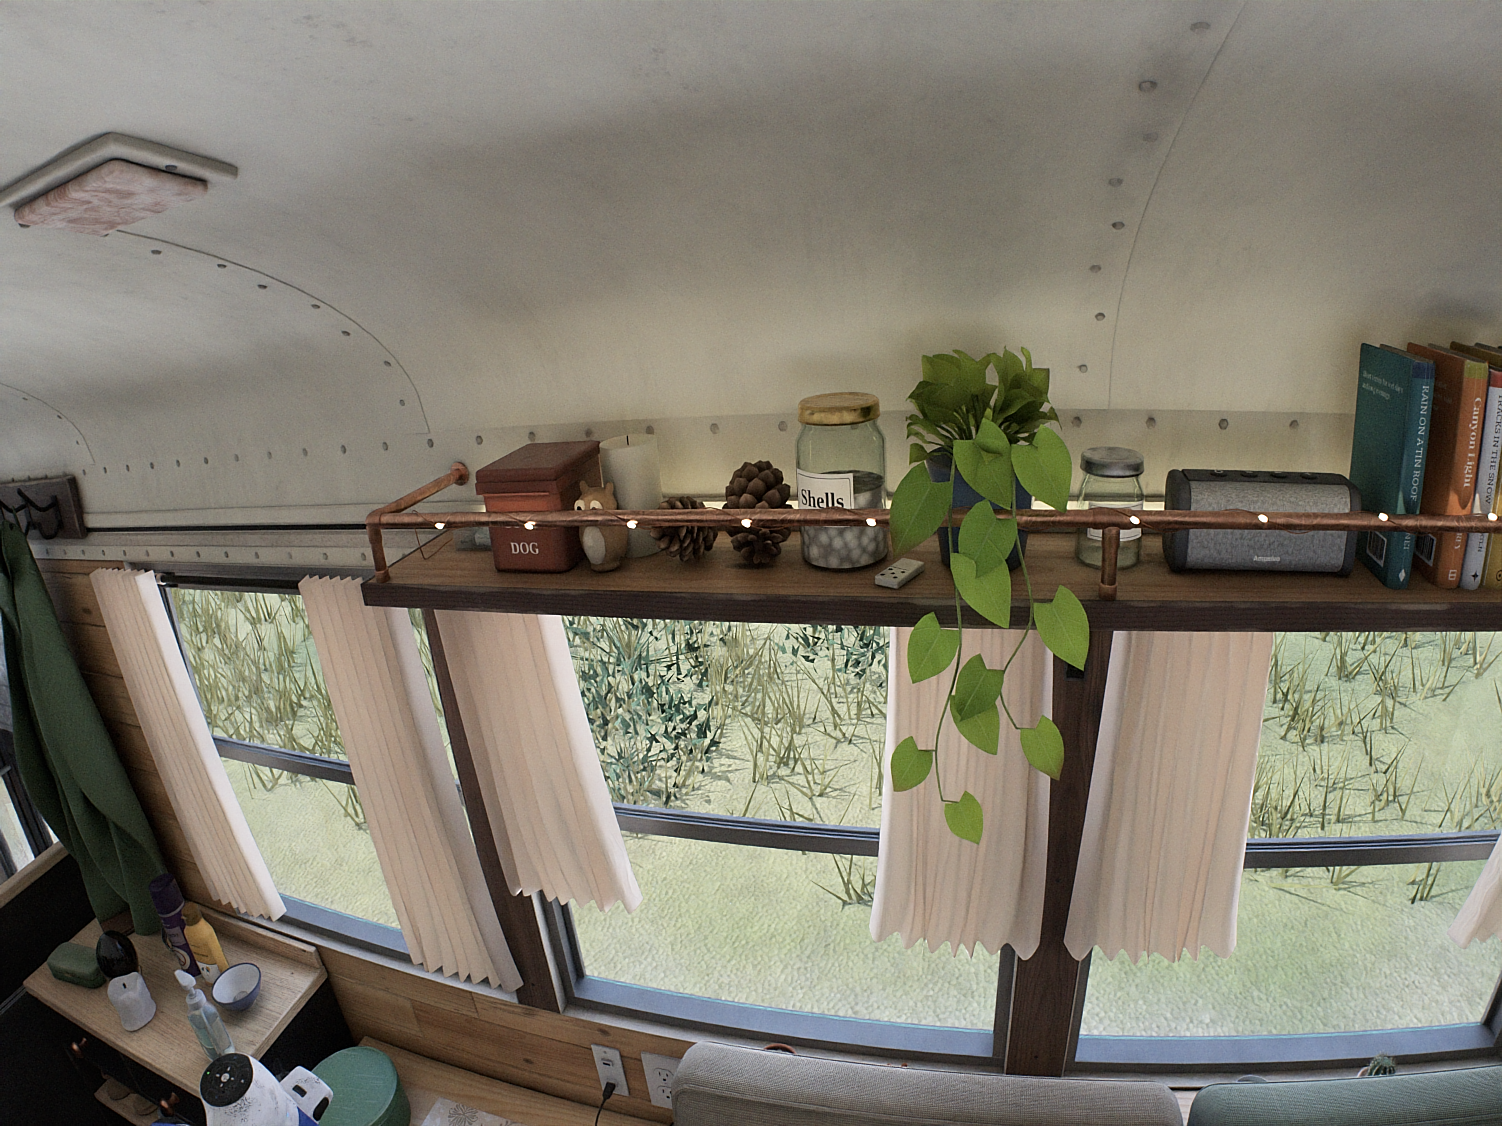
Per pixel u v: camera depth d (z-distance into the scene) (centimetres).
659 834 109.7
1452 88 33.6
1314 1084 80.7
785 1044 108.2
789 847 105.1
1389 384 58.5
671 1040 116.0
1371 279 58.4
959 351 72.5
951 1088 89.7
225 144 41.3
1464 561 57.4
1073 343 72.7
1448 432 56.3
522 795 103.1
